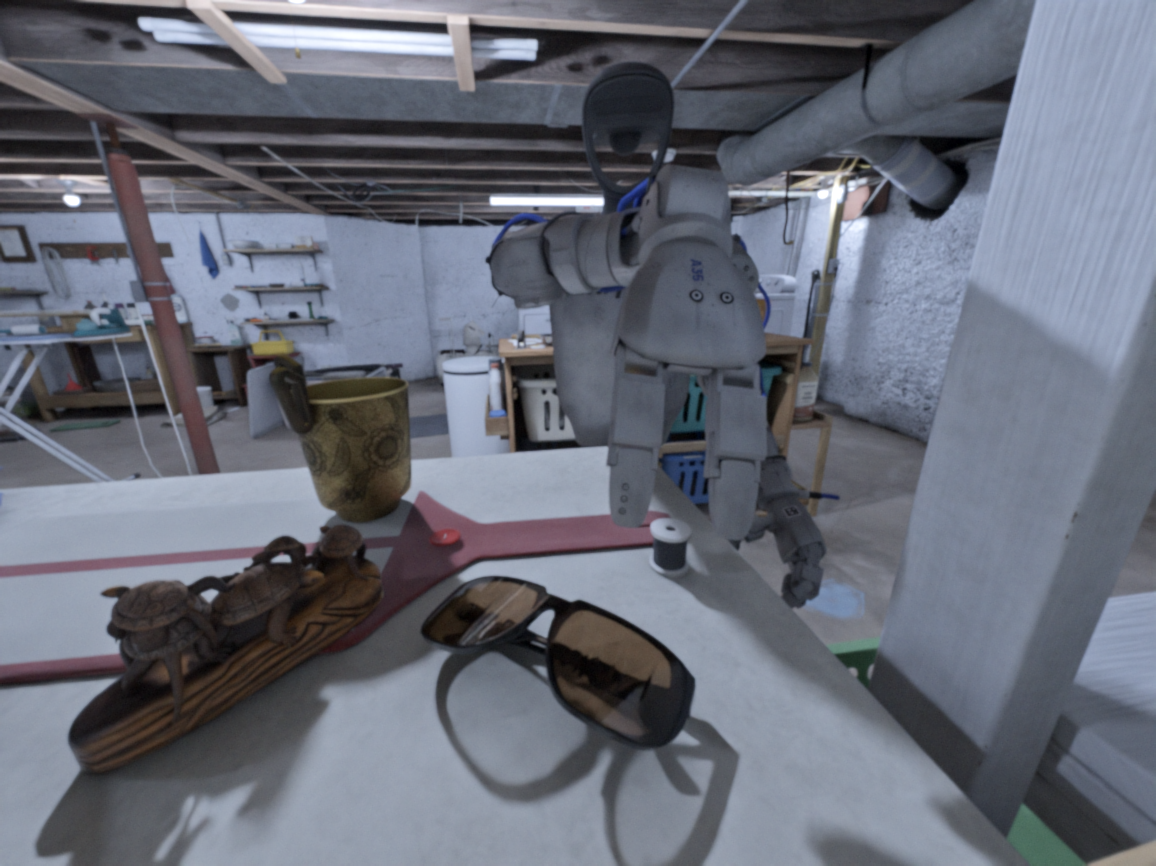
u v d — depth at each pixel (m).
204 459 2.343
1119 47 0.149
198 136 2.219
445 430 3.424
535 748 0.196
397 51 1.449
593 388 0.589
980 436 0.200
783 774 0.184
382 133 2.330
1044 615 0.183
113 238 4.043
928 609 0.230
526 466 0.513
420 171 3.120
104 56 1.483
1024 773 0.216
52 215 3.930
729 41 1.745
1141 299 0.147
